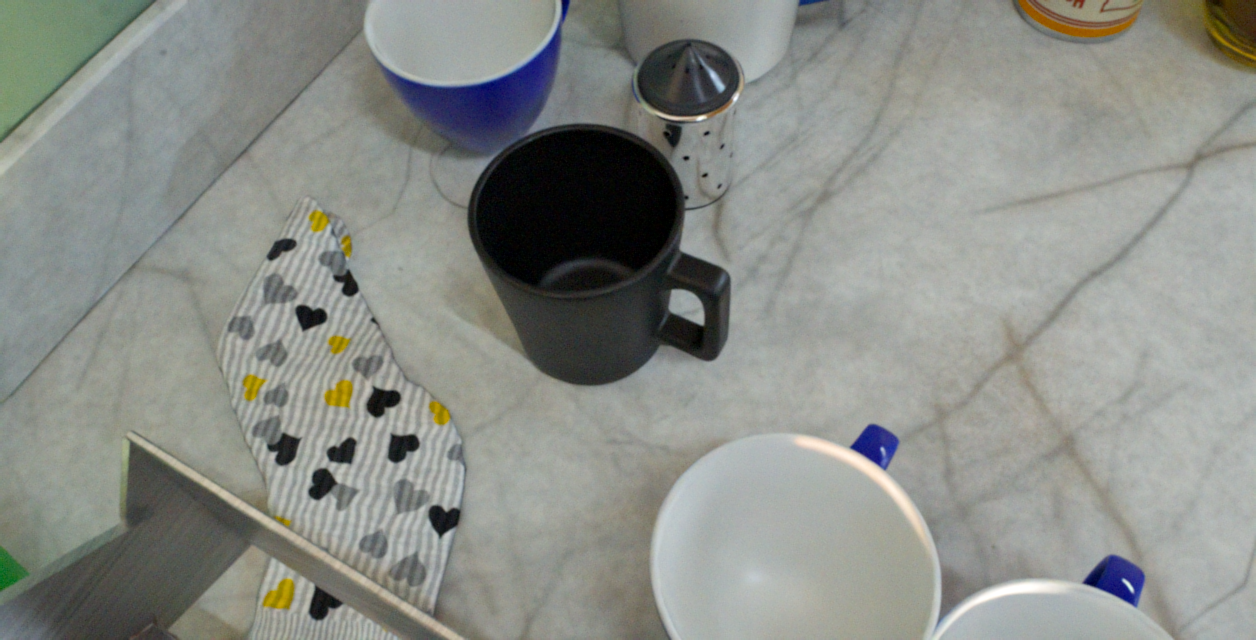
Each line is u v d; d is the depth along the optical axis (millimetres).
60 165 441
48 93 438
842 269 482
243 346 467
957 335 460
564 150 427
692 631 362
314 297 482
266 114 545
